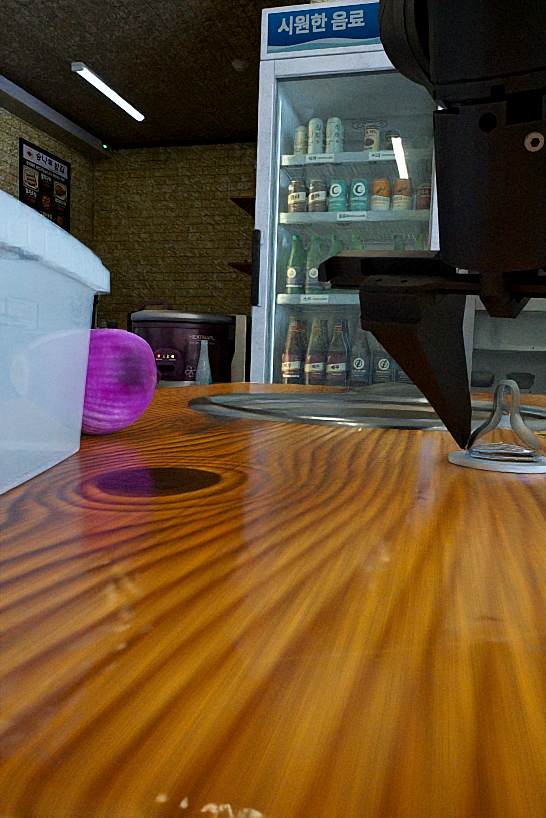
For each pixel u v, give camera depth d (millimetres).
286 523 185
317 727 82
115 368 339
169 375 2492
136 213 5632
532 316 2593
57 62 4076
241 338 2288
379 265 301
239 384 1184
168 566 143
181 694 89
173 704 87
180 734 80
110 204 5687
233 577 138
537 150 216
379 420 468
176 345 2501
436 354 288
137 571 139
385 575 142
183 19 3506
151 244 5616
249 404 726
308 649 104
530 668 100
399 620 118
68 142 5207
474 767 75
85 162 5566
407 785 72
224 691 90
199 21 3521
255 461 295
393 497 226
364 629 113
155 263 5620
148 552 153
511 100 222
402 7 247
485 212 234
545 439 429
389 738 80
